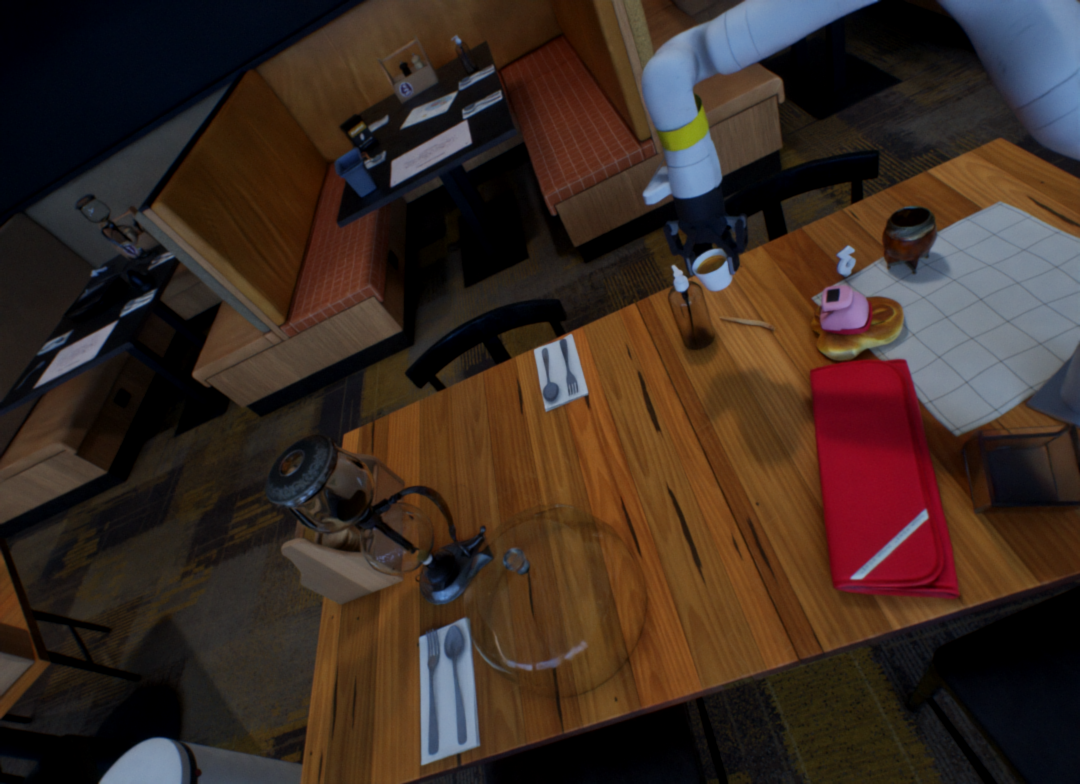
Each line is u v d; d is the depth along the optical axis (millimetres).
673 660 839
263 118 3376
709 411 1083
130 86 3613
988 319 965
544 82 3360
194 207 2443
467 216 3032
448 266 3369
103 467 3257
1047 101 585
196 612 2420
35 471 3171
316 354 2924
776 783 1287
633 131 2530
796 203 2458
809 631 790
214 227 2515
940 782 1180
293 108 3756
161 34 3452
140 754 1313
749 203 1467
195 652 2278
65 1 3271
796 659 776
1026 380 878
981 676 899
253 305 2662
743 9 679
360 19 3478
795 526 886
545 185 2559
